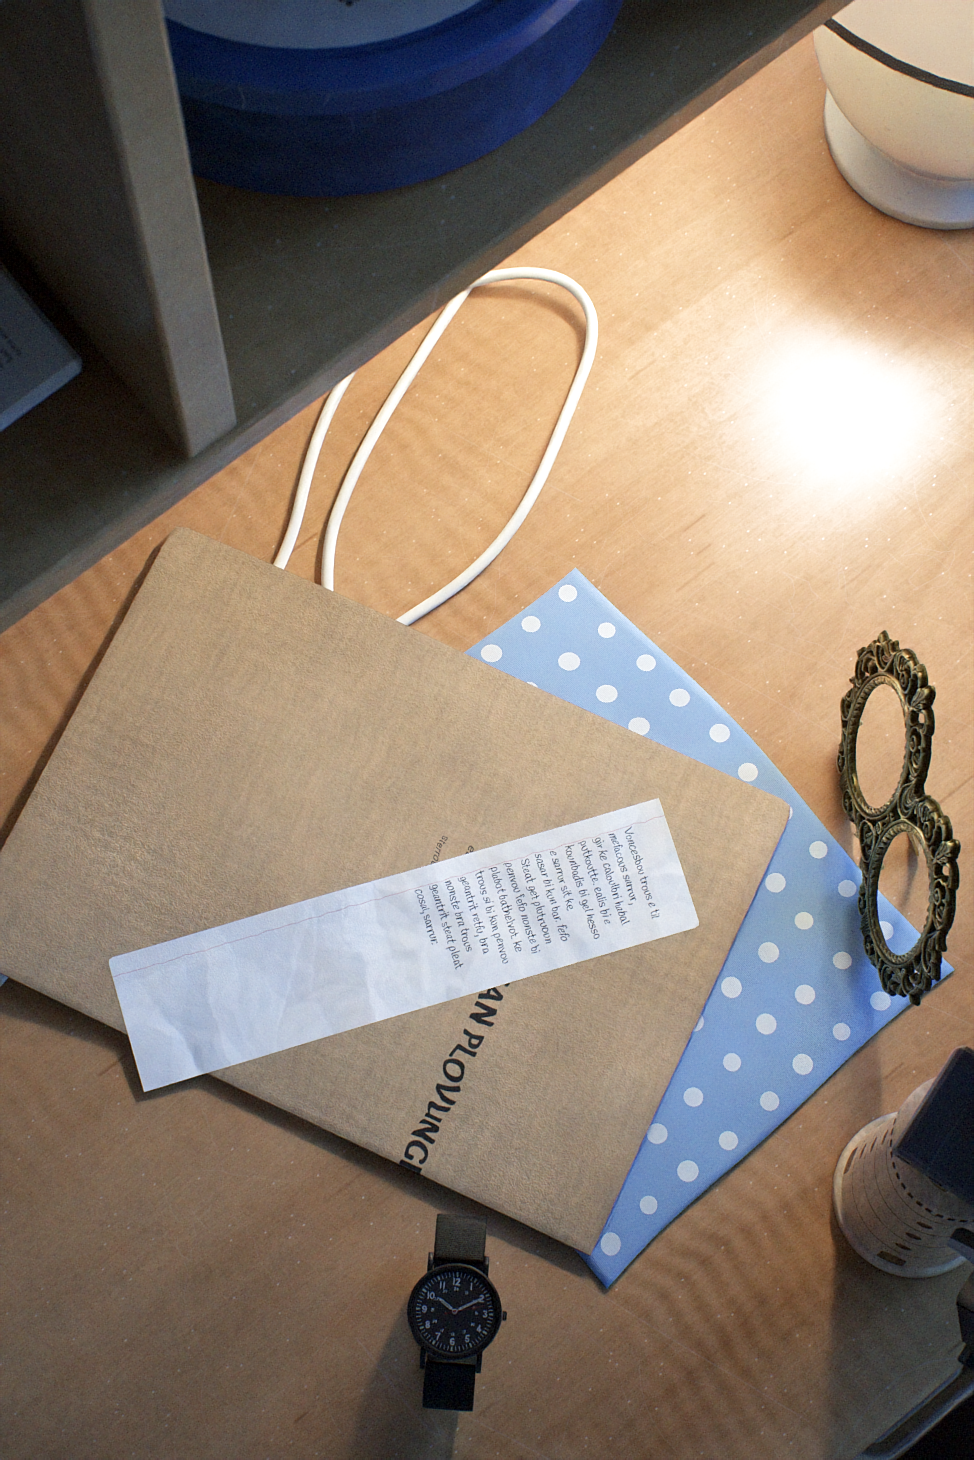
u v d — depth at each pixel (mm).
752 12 924
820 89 1446
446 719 1354
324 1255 1297
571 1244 1293
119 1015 1319
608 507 1389
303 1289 1293
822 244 1424
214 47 844
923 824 1256
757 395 1404
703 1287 1294
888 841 1295
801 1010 1325
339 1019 1319
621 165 922
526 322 1413
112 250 778
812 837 1346
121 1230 1299
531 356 1408
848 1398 1282
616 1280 1295
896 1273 1290
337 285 900
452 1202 1303
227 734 1349
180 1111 1313
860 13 1136
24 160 800
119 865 1334
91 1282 1293
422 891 1334
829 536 1385
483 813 1344
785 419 1401
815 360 1409
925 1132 1033
